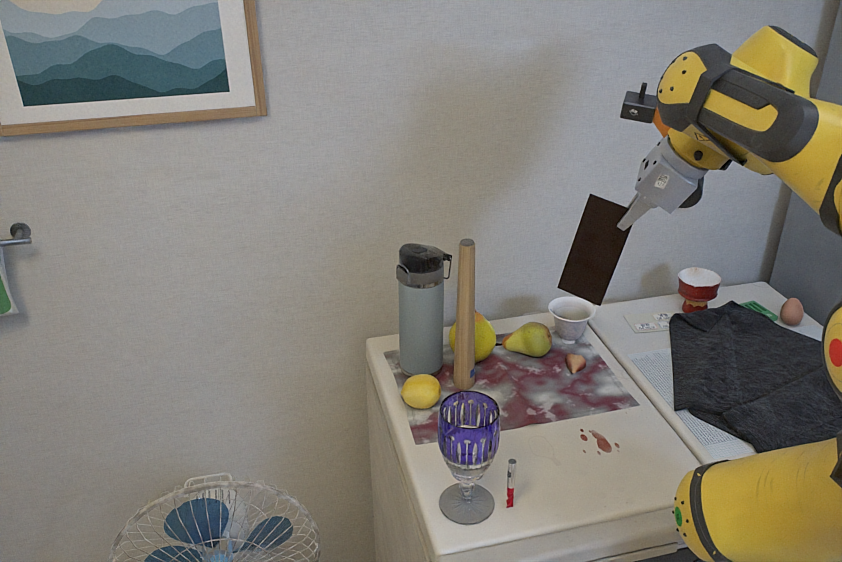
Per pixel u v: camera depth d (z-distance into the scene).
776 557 0.744
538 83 1.435
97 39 1.195
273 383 1.614
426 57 1.358
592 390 1.360
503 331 1.530
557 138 1.501
